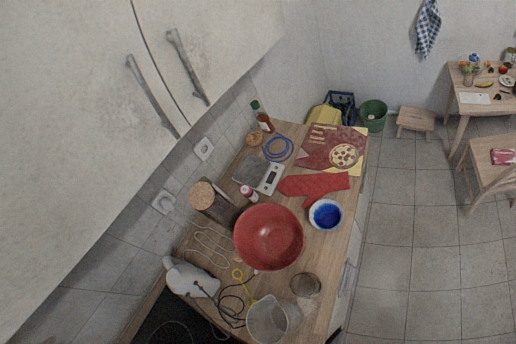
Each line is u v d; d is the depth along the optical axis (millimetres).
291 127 928
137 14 197
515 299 360
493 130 1752
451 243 864
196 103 312
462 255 762
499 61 1645
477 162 1083
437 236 933
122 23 169
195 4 323
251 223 418
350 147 828
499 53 1643
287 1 1279
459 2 1527
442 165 1491
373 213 1143
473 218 1008
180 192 385
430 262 758
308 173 700
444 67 1772
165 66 250
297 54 1423
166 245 219
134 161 143
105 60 135
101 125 107
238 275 257
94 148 85
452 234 927
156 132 205
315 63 1737
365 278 679
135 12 193
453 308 423
